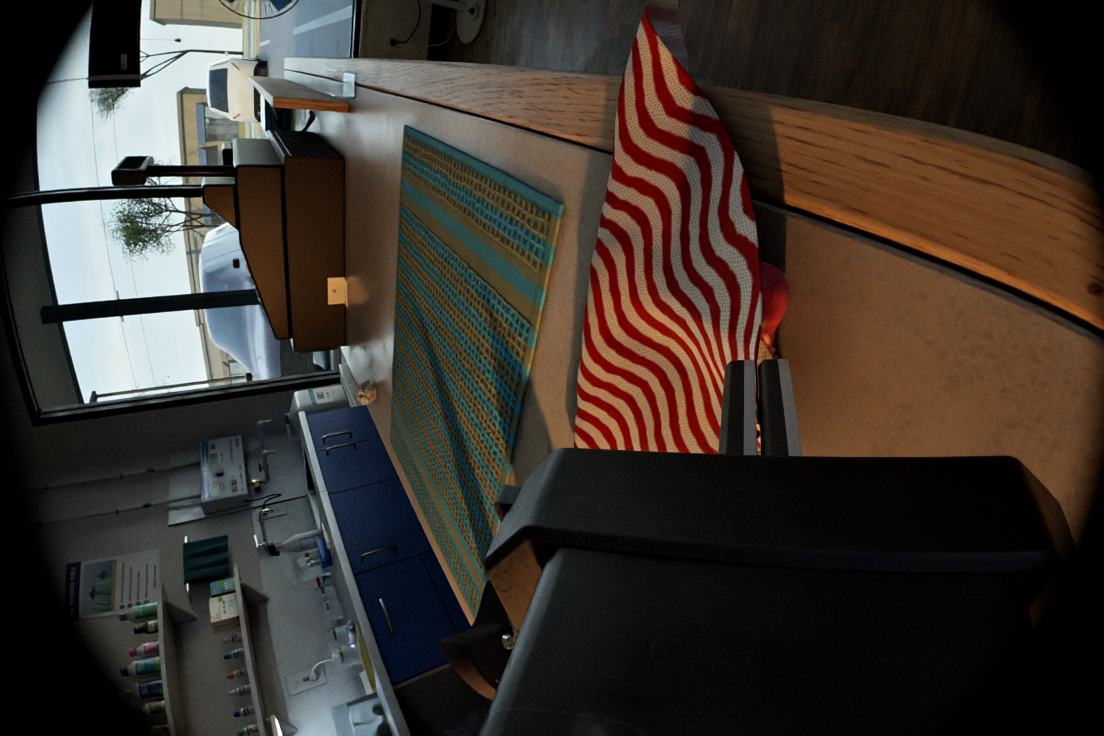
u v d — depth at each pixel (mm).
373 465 2248
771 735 57
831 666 62
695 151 235
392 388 771
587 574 85
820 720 56
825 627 67
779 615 70
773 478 90
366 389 863
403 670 1456
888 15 873
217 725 1584
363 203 819
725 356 199
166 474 2622
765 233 215
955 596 64
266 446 2987
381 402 857
